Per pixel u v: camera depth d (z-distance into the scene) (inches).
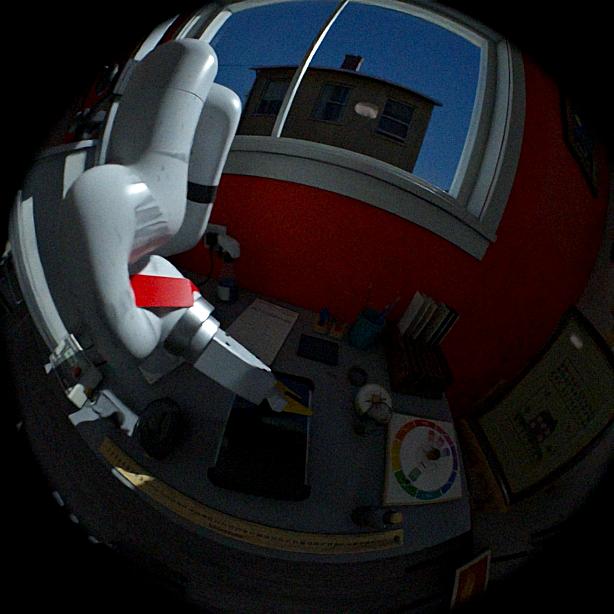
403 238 17.39
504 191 11.18
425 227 15.88
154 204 3.12
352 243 18.53
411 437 11.55
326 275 20.85
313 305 23.18
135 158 1.98
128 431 5.83
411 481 8.40
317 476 8.63
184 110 2.10
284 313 20.84
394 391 15.91
